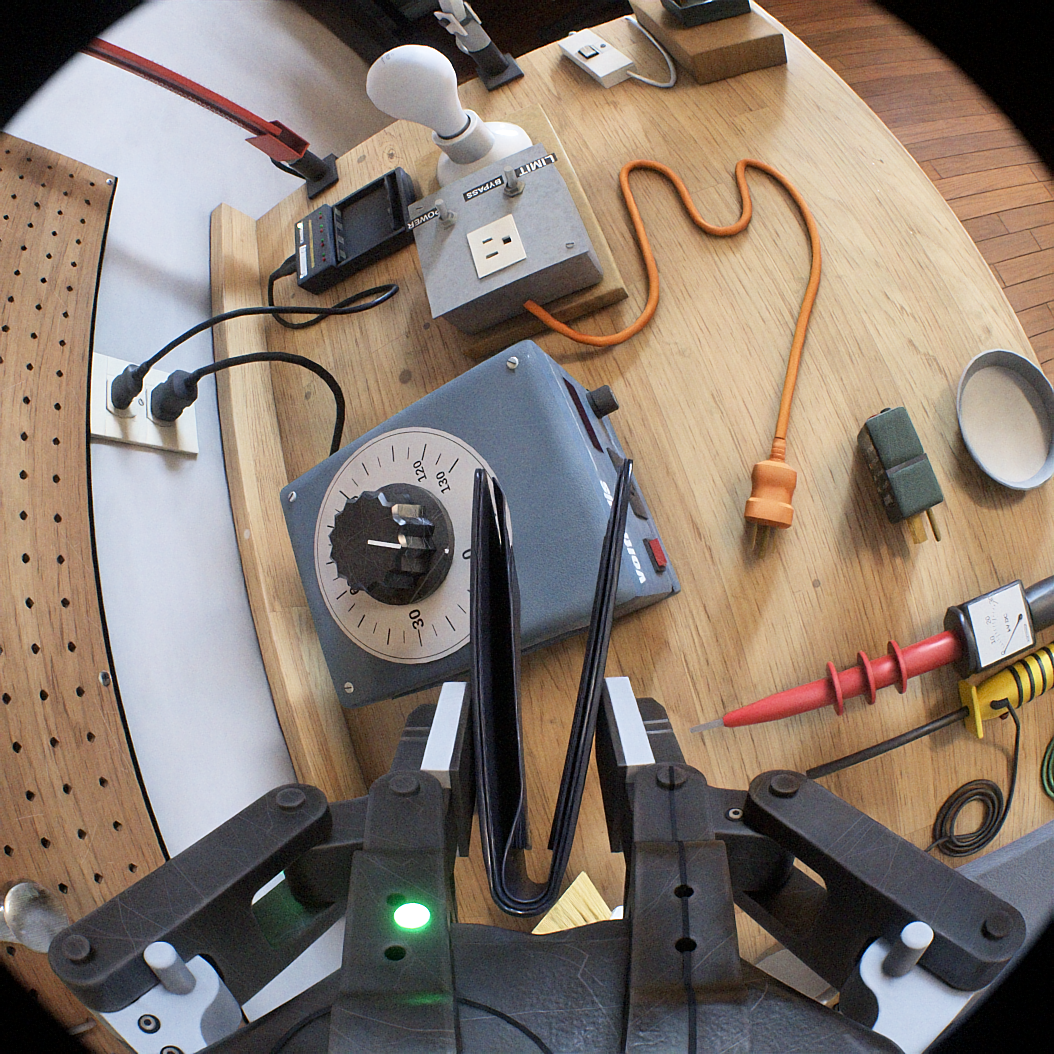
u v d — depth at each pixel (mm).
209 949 62
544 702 392
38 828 198
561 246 327
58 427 286
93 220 329
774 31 289
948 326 287
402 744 115
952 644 261
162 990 51
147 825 262
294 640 439
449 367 432
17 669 223
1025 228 773
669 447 366
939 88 818
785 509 311
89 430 310
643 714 122
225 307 473
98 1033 155
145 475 377
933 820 278
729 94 346
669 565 343
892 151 293
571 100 401
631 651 370
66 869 201
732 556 347
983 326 275
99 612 286
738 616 344
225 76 580
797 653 328
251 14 688
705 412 357
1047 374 786
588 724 120
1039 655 241
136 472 369
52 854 198
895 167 294
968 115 794
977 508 281
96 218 332
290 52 797
